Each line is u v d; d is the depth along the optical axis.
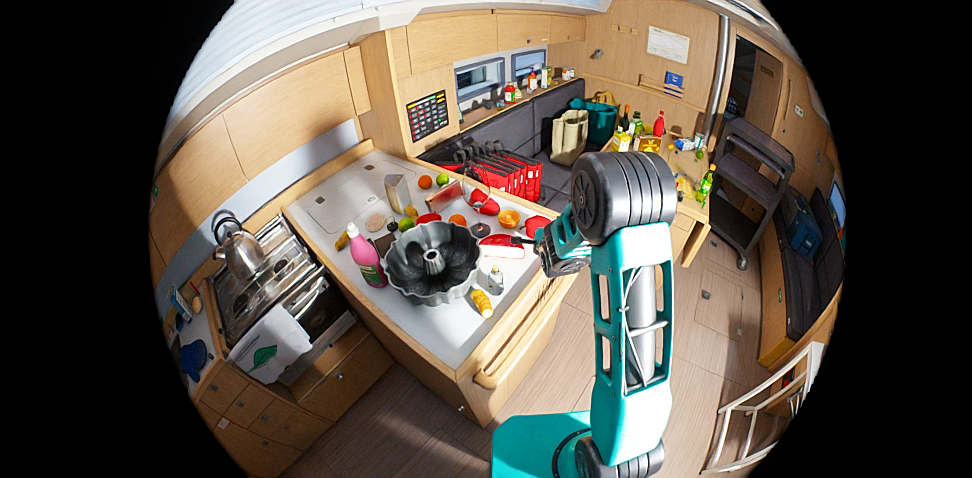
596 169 0.256
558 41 1.931
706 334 1.460
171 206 0.470
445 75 1.260
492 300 0.742
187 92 0.262
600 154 0.267
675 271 1.868
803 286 1.061
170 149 0.380
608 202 0.247
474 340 0.659
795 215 1.387
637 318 0.268
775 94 1.349
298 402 0.907
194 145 0.516
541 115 2.089
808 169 1.356
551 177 1.943
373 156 1.362
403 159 1.302
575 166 0.305
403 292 0.649
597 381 0.310
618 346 0.259
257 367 0.650
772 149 1.260
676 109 2.184
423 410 1.270
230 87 0.515
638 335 0.267
